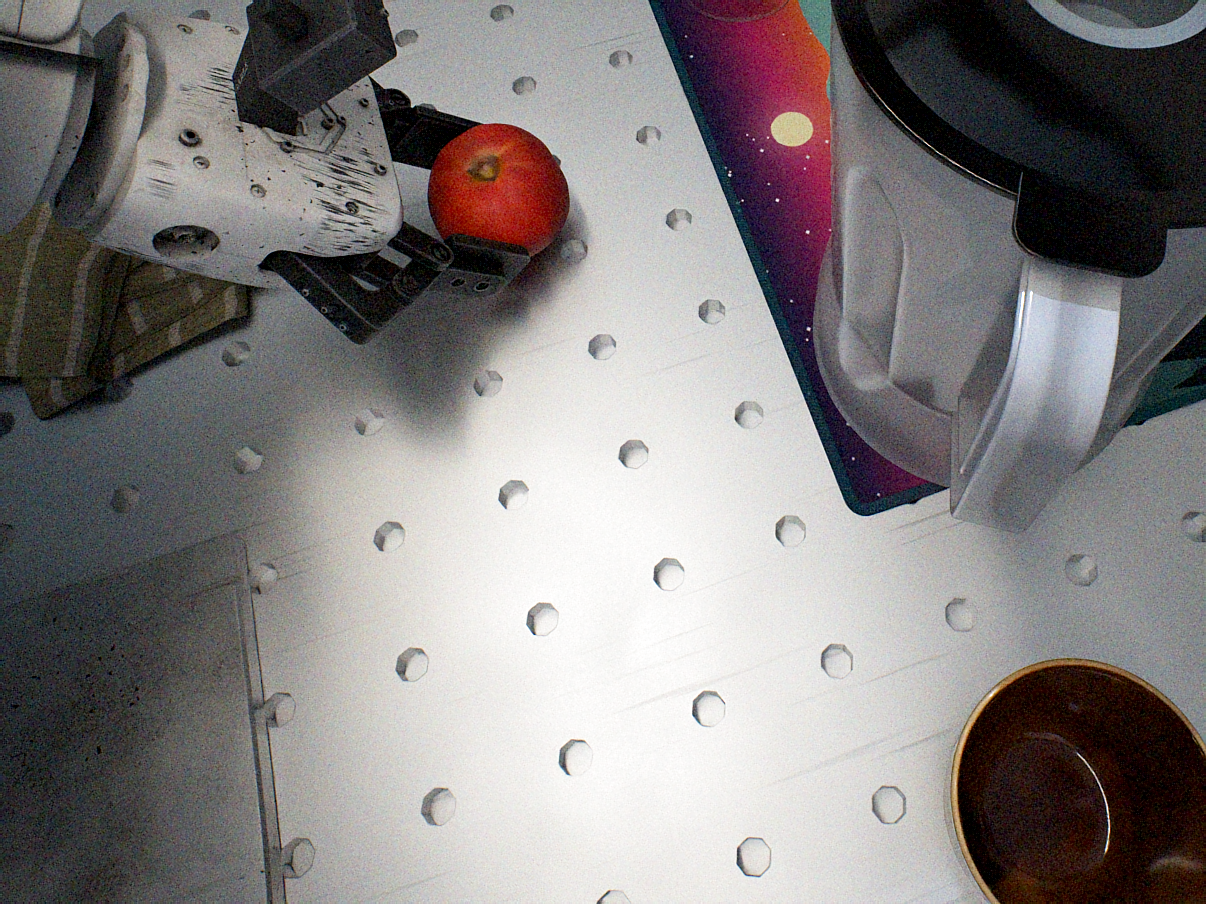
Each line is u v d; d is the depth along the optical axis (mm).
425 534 459
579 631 438
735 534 456
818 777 410
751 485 466
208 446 481
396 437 481
